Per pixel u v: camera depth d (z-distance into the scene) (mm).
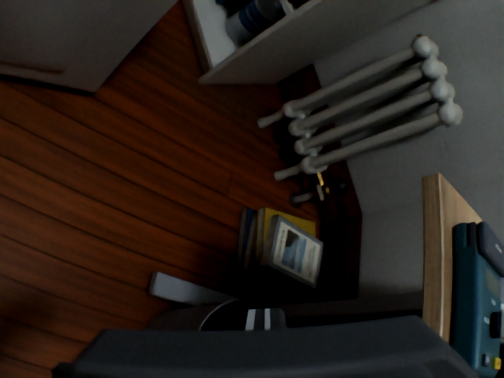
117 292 894
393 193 1249
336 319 910
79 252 857
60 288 804
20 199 790
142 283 945
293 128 1264
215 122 1235
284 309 1004
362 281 1232
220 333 103
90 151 937
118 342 97
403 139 1192
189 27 1262
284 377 81
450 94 936
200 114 1203
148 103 1086
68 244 844
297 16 929
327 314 894
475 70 982
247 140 1308
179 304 980
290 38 1063
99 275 876
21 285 744
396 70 1079
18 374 677
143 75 1096
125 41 745
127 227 957
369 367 81
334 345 91
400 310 754
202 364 86
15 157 801
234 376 82
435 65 915
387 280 1160
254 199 1264
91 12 634
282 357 87
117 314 879
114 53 780
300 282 1142
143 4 645
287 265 1107
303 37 1080
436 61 927
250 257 1110
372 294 1181
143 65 1104
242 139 1294
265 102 1416
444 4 1000
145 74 1101
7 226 755
